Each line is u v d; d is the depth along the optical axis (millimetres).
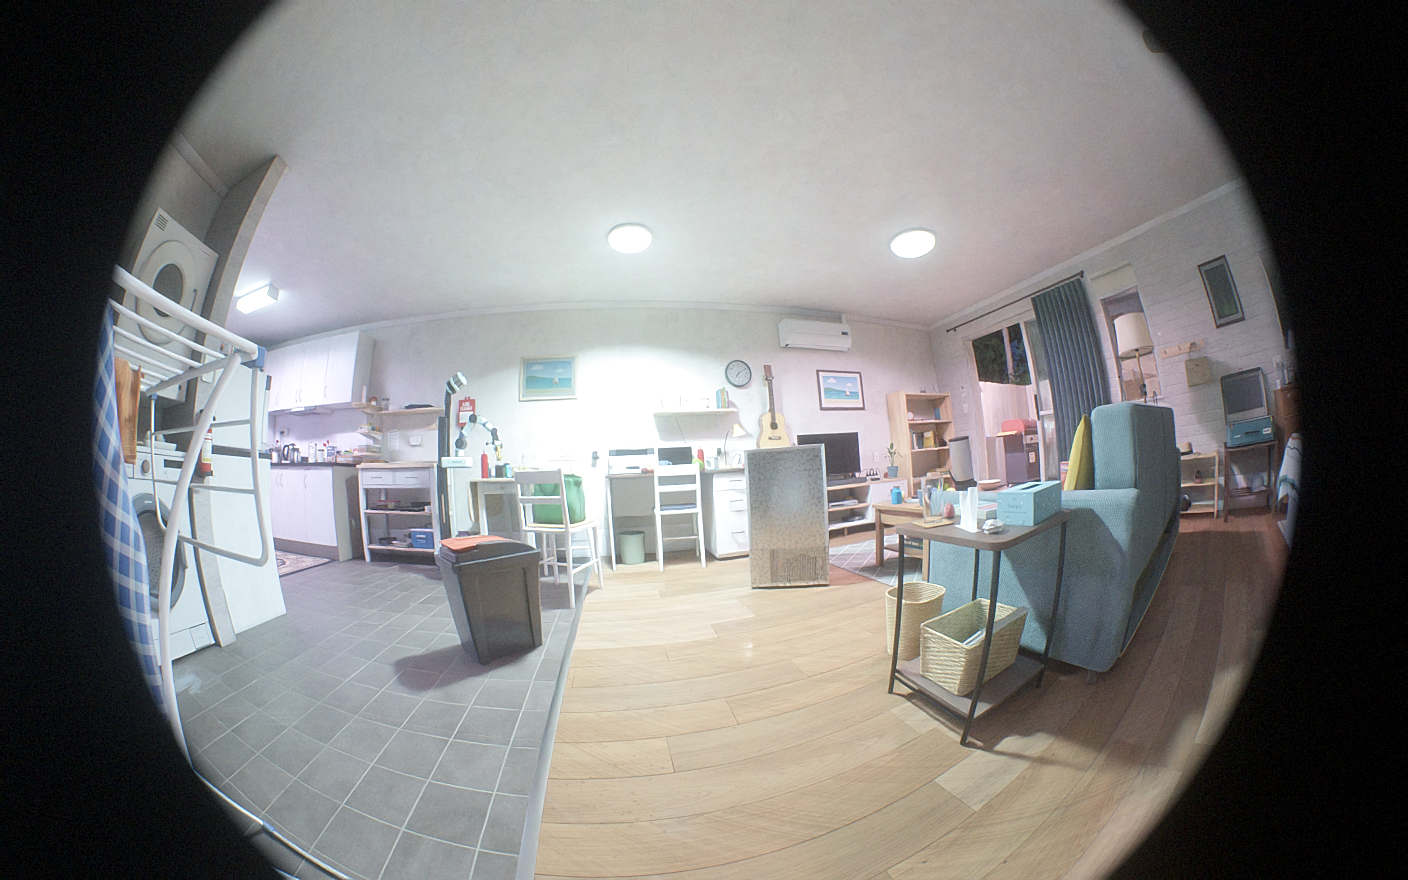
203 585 418
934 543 1259
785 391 3809
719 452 3532
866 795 502
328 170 976
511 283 2854
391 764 467
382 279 2240
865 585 1961
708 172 1824
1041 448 2799
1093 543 588
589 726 866
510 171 1581
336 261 1763
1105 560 537
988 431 5007
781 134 1509
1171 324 1116
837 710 873
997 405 5132
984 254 2424
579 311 3454
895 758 598
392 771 444
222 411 733
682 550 3420
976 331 3586
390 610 1503
